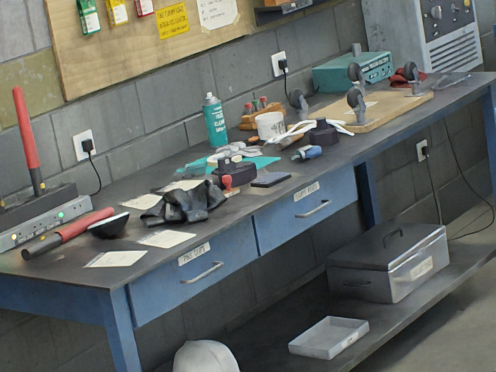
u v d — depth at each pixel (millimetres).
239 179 3737
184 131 4343
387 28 5089
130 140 4132
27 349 3819
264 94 4670
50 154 3861
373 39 5154
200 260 3360
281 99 4752
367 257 4500
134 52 4099
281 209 3626
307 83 4876
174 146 4300
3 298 3527
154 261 3192
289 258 4836
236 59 4538
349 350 4121
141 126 4170
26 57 3769
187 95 4341
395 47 5095
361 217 5208
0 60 3686
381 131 4072
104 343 4079
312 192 3739
